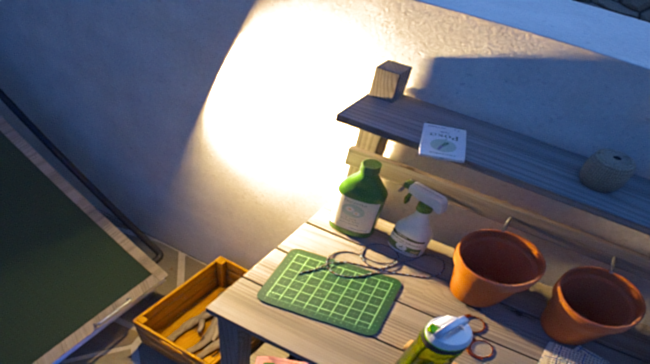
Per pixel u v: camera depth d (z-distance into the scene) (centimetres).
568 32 87.7
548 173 88.8
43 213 159.3
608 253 98.5
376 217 113.9
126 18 131.2
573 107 90.7
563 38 84.9
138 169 181.0
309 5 102.7
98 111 168.4
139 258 173.9
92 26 140.2
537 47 86.6
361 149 113.2
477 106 100.3
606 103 87.1
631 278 109.6
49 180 163.8
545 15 93.6
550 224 100.9
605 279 101.5
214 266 183.9
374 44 101.9
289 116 127.1
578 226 107.5
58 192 164.4
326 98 117.5
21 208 155.5
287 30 109.6
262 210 160.3
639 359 100.0
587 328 90.5
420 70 101.0
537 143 96.1
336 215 116.7
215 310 99.6
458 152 89.5
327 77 113.3
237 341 108.2
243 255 185.9
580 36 86.9
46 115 188.9
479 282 96.2
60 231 160.7
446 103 103.3
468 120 99.8
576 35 87.0
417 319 103.0
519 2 98.0
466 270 97.2
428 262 115.9
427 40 95.8
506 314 106.2
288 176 143.0
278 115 128.7
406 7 93.2
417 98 105.8
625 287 99.0
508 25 86.5
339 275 109.6
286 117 127.8
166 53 133.0
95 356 167.1
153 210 196.7
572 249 102.3
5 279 145.9
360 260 114.4
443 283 111.5
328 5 100.7
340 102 116.4
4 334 140.4
